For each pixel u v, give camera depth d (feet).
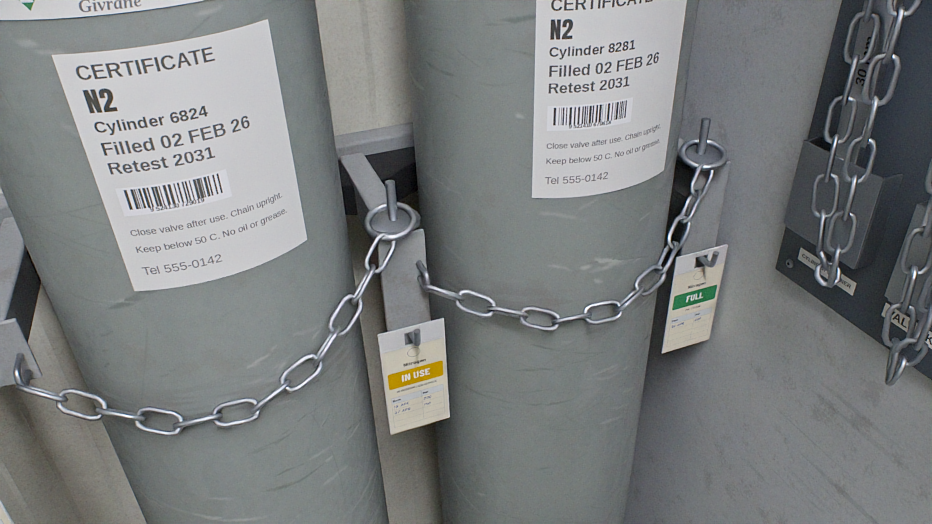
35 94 1.250
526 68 1.579
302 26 1.467
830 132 1.816
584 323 1.971
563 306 1.928
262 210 1.491
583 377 2.085
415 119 1.920
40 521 2.744
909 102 1.593
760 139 2.083
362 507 2.186
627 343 2.103
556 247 1.824
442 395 2.189
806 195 1.857
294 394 1.764
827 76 1.786
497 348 2.050
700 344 2.606
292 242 1.584
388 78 2.339
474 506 2.514
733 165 2.219
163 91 1.274
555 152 1.677
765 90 2.021
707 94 2.259
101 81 1.236
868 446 1.957
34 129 1.293
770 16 1.942
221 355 1.601
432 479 3.435
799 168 1.859
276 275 1.584
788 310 2.133
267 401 1.658
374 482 2.258
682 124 2.414
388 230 1.855
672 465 2.999
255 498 1.863
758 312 2.263
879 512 1.974
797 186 1.879
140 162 1.325
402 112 2.417
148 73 1.250
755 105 2.071
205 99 1.317
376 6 2.208
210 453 1.747
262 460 1.805
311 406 1.824
